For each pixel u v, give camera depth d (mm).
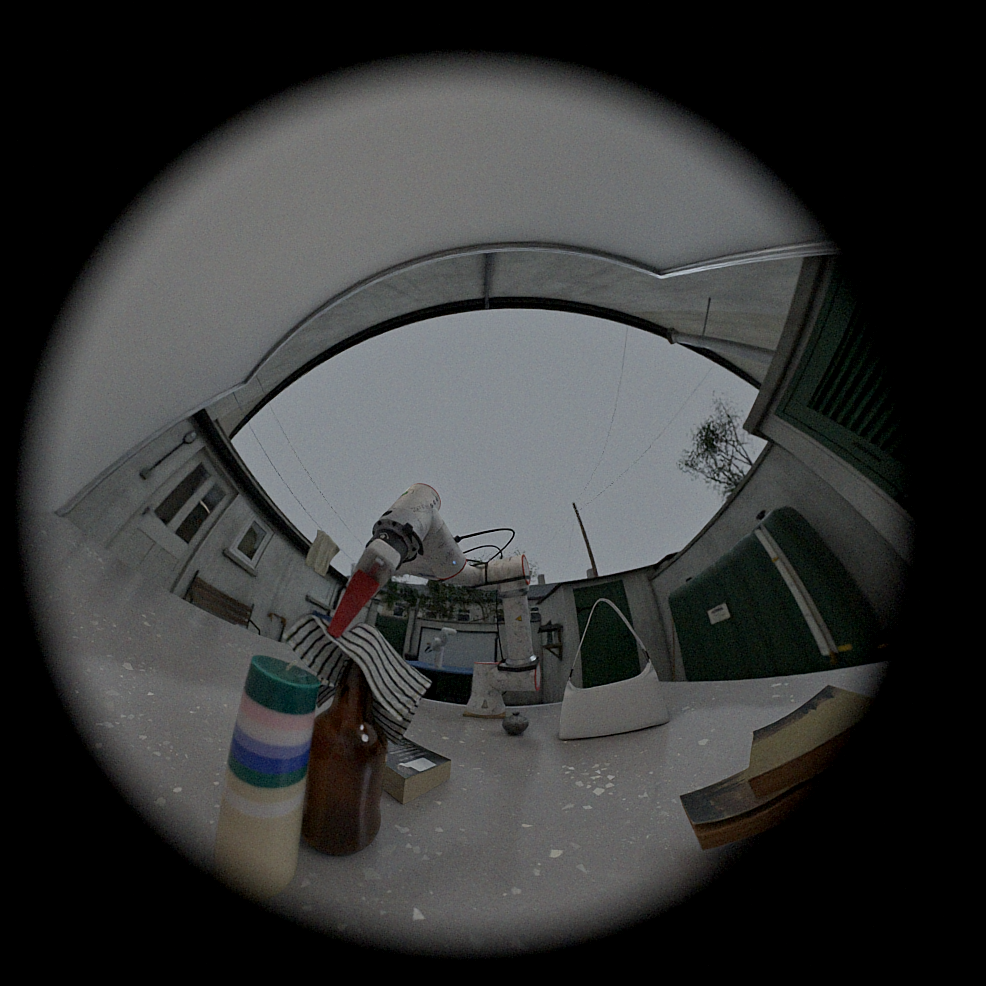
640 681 200
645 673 218
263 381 1793
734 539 657
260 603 1441
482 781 96
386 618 3958
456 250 223
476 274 1076
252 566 1481
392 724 111
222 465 1069
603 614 1963
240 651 214
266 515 1776
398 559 203
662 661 1146
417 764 105
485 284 1284
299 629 114
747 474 498
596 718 193
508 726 272
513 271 994
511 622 577
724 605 448
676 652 1056
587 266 637
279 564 1952
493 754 175
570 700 263
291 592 2064
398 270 261
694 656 546
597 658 1572
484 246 210
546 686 2268
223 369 207
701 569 1059
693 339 574
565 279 1010
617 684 246
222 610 805
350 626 3282
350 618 157
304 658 101
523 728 261
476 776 108
